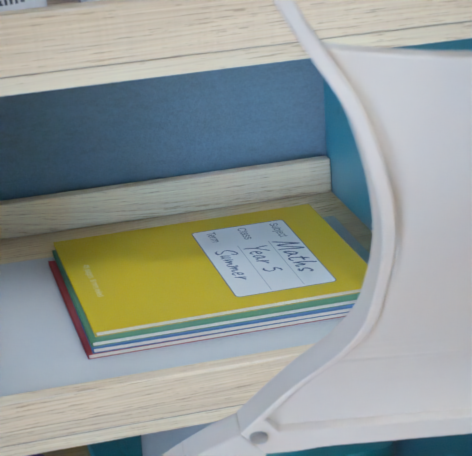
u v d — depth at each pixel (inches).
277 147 44.56
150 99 42.29
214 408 32.28
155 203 43.04
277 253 38.65
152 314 35.53
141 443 43.62
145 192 42.71
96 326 35.07
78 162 42.93
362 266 37.56
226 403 32.28
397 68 13.17
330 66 12.82
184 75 42.11
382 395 21.17
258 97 43.27
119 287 37.14
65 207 42.26
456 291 18.10
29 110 41.42
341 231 41.39
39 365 34.60
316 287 36.50
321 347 20.48
